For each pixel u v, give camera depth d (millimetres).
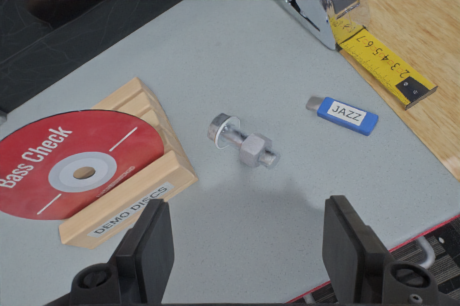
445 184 203
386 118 233
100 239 266
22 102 392
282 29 302
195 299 228
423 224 198
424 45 245
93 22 348
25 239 305
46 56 357
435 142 214
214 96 297
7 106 388
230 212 245
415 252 948
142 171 245
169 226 128
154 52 350
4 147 174
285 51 290
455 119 216
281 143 254
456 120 215
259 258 224
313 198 228
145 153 236
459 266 899
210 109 292
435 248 935
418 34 250
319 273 207
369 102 243
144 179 241
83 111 180
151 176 240
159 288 111
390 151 223
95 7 336
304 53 282
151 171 242
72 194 234
